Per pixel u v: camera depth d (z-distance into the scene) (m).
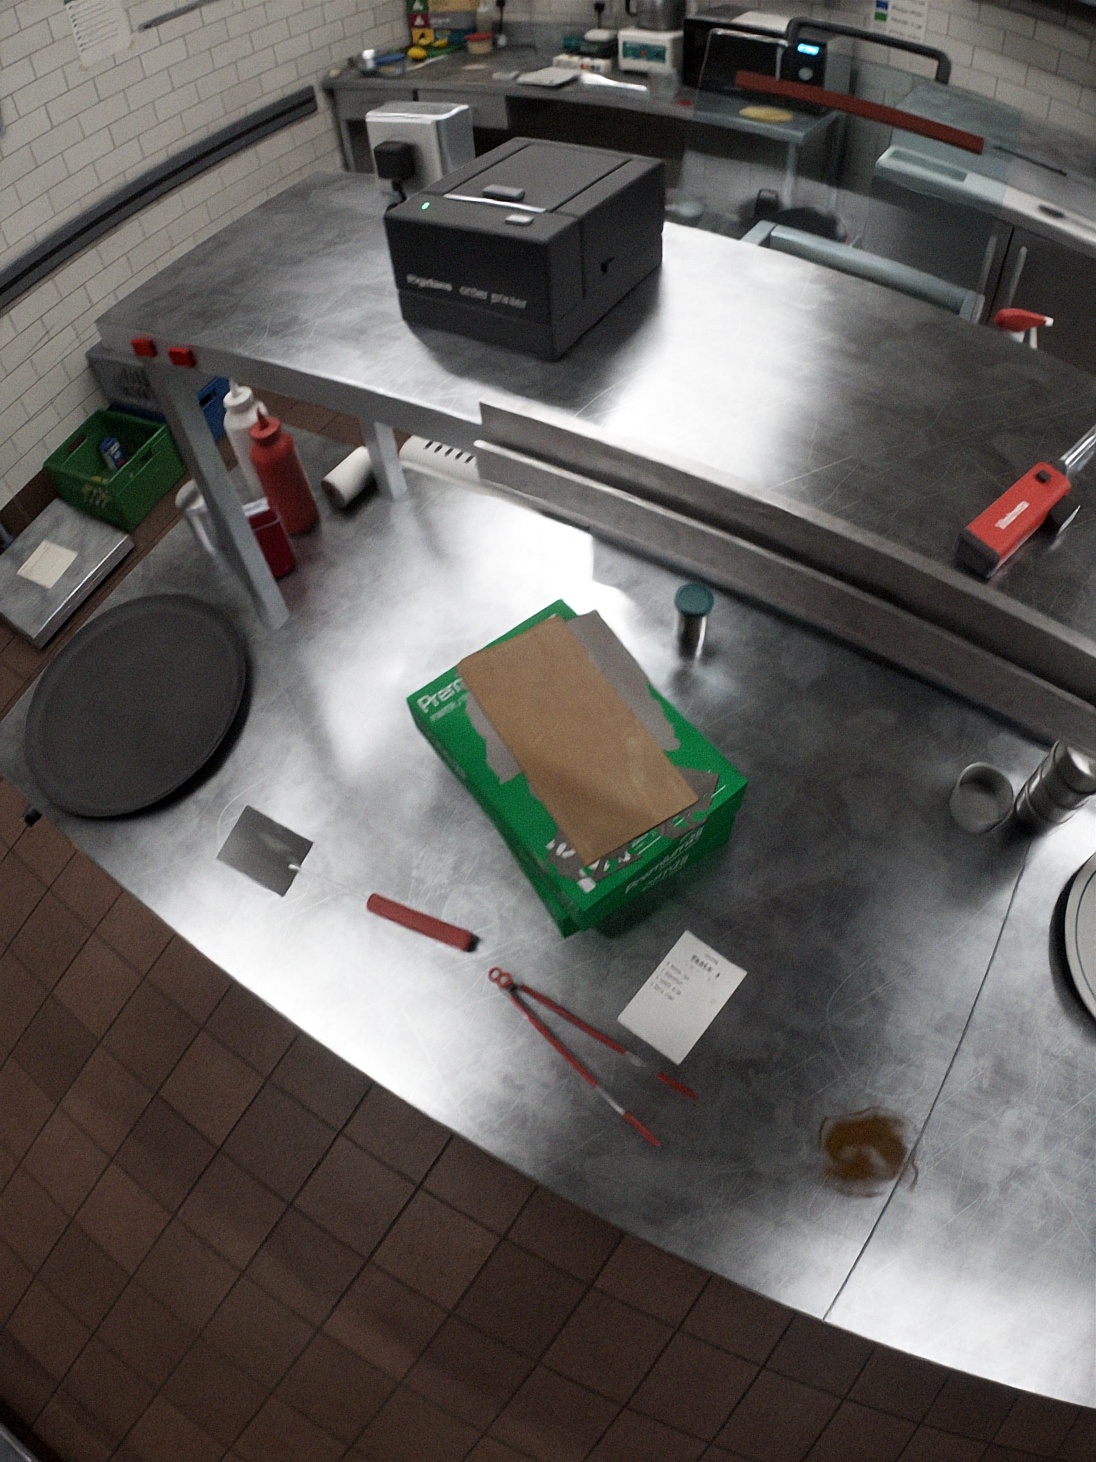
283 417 2.786
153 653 1.117
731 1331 1.341
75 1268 1.416
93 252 2.293
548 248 0.489
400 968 0.882
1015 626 0.406
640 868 0.799
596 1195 0.748
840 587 0.450
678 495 0.481
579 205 0.513
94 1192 1.517
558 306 0.535
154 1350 1.326
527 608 1.118
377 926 0.908
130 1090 1.648
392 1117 1.618
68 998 1.762
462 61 2.620
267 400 2.851
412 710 0.917
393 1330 1.376
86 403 2.612
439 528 1.203
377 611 1.132
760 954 0.866
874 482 0.494
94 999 1.761
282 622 1.128
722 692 1.035
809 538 0.449
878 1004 0.825
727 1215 0.727
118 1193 1.519
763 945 0.871
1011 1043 0.784
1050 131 1.960
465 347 0.587
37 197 1.975
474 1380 1.315
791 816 0.945
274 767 1.017
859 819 0.937
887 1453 1.140
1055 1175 0.699
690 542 0.491
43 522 2.517
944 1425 1.153
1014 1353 0.600
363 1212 1.512
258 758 1.025
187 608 1.152
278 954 0.895
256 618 1.141
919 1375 1.230
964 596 0.413
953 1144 0.737
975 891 0.879
